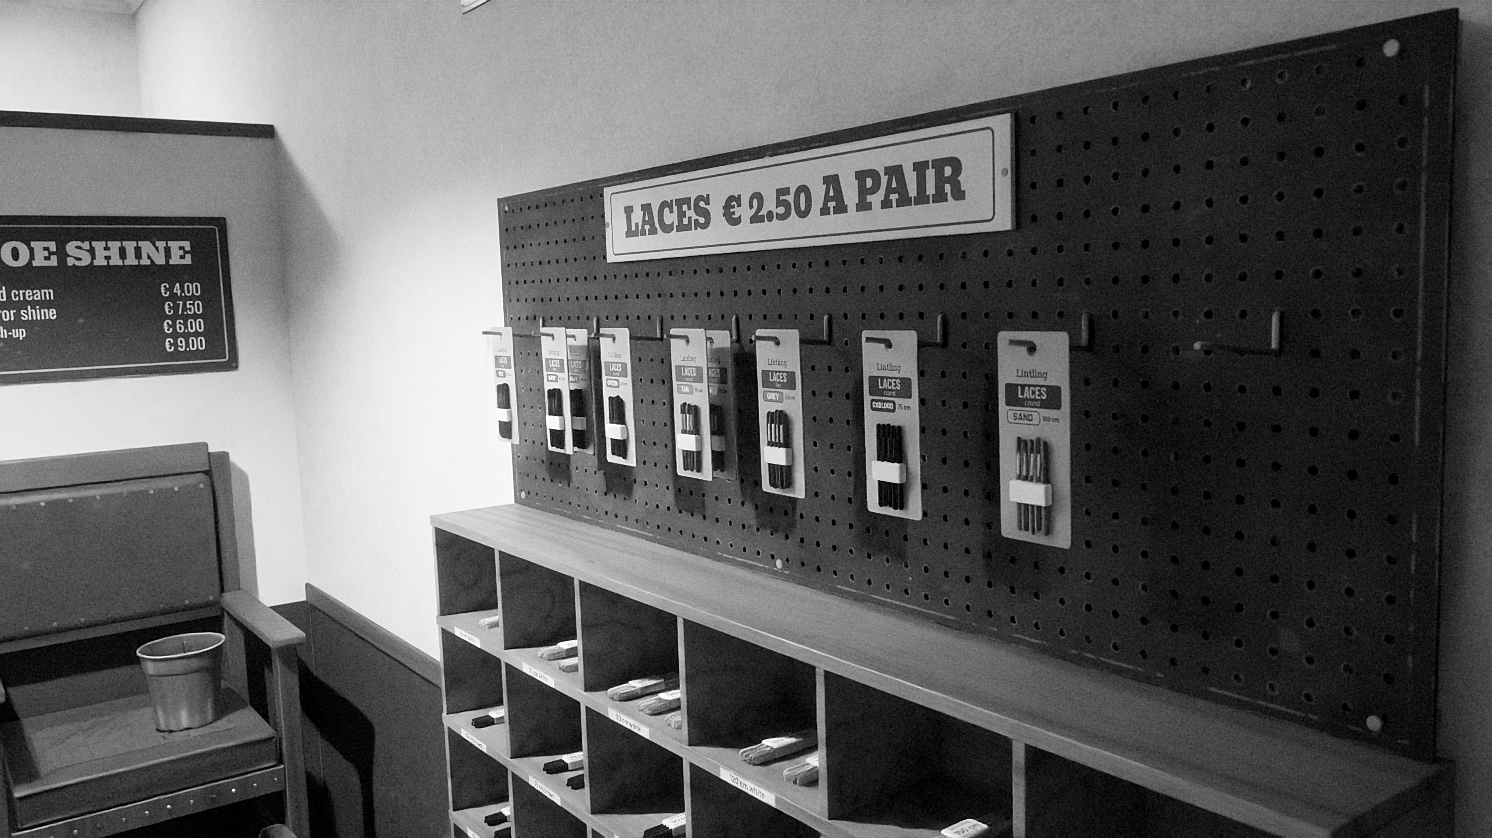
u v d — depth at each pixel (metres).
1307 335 0.751
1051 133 0.897
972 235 0.970
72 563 2.432
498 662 1.737
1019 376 0.863
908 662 0.943
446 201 1.935
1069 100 0.881
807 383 1.162
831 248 1.114
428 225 2.007
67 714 2.452
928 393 1.028
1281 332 0.764
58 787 2.093
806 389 1.164
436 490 2.090
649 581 1.240
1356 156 0.716
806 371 1.161
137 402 2.573
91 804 2.125
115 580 2.482
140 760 2.187
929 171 0.993
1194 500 0.827
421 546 2.176
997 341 0.959
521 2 1.657
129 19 3.862
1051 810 0.830
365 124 2.209
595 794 1.354
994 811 0.998
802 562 1.198
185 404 2.631
